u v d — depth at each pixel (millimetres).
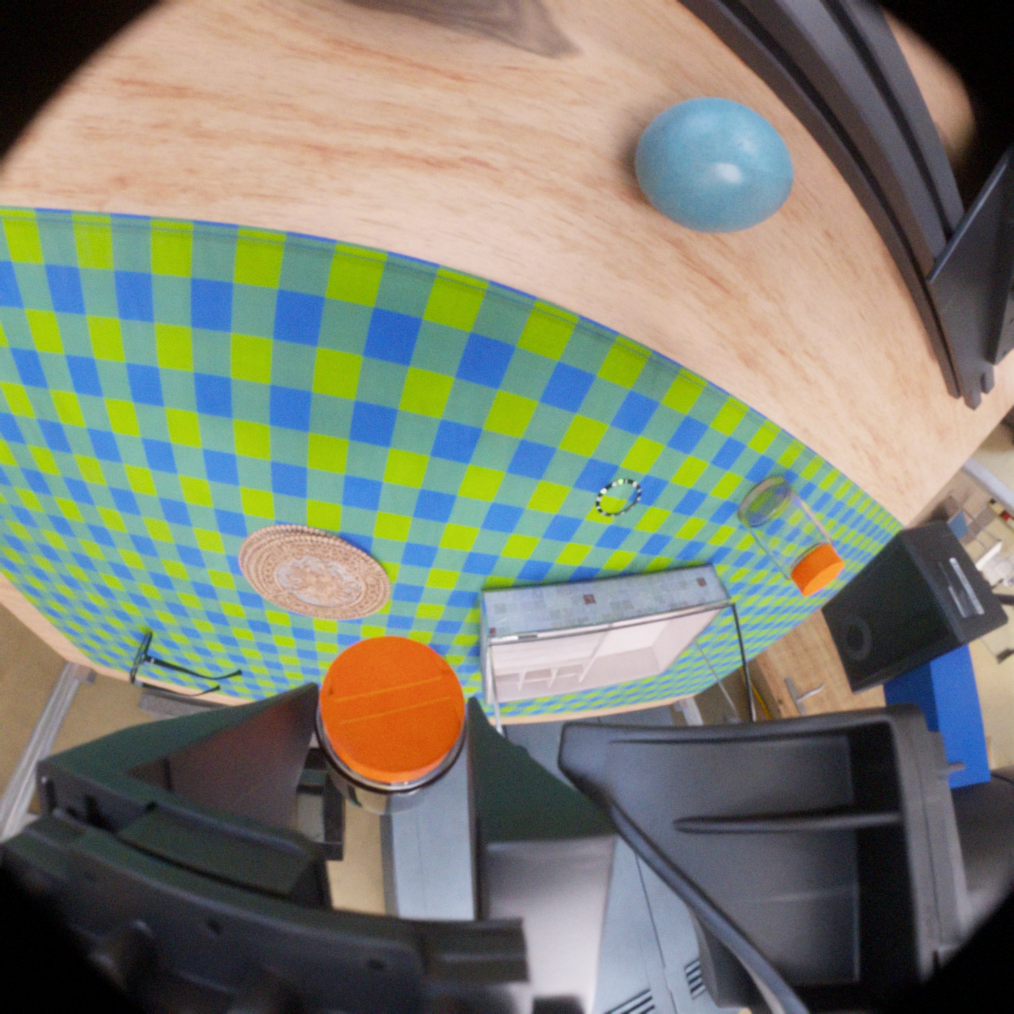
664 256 153
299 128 88
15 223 61
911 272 141
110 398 138
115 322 113
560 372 194
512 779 60
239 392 164
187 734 52
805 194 125
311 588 277
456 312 163
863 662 104
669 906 577
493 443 220
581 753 75
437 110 95
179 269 111
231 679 408
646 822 61
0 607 525
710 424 235
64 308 96
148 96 57
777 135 76
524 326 173
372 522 248
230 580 265
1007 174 66
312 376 169
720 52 78
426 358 177
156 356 134
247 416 175
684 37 75
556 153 115
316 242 124
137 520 201
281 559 250
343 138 96
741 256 153
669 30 73
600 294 166
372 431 200
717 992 52
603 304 170
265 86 71
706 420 232
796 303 174
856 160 97
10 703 486
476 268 150
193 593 270
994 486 804
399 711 95
